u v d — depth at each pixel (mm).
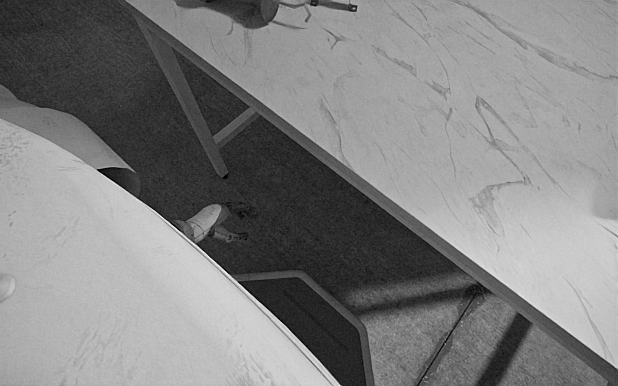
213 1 610
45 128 175
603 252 398
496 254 397
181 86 840
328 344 800
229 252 1164
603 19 586
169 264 95
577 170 449
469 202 428
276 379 82
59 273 93
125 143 1371
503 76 526
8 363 83
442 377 992
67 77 1536
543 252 398
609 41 561
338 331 813
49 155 113
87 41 1643
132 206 107
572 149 464
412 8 600
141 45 1629
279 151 1351
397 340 1037
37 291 91
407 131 478
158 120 1423
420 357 1016
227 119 1425
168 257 96
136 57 1593
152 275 93
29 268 93
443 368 1002
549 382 985
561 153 461
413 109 496
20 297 90
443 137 474
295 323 822
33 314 88
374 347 1028
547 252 398
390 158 458
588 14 592
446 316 1068
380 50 552
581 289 379
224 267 1140
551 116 490
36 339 85
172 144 1368
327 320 825
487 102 502
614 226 413
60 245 96
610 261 393
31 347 84
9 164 109
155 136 1386
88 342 85
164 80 1526
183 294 91
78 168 111
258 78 525
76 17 1723
